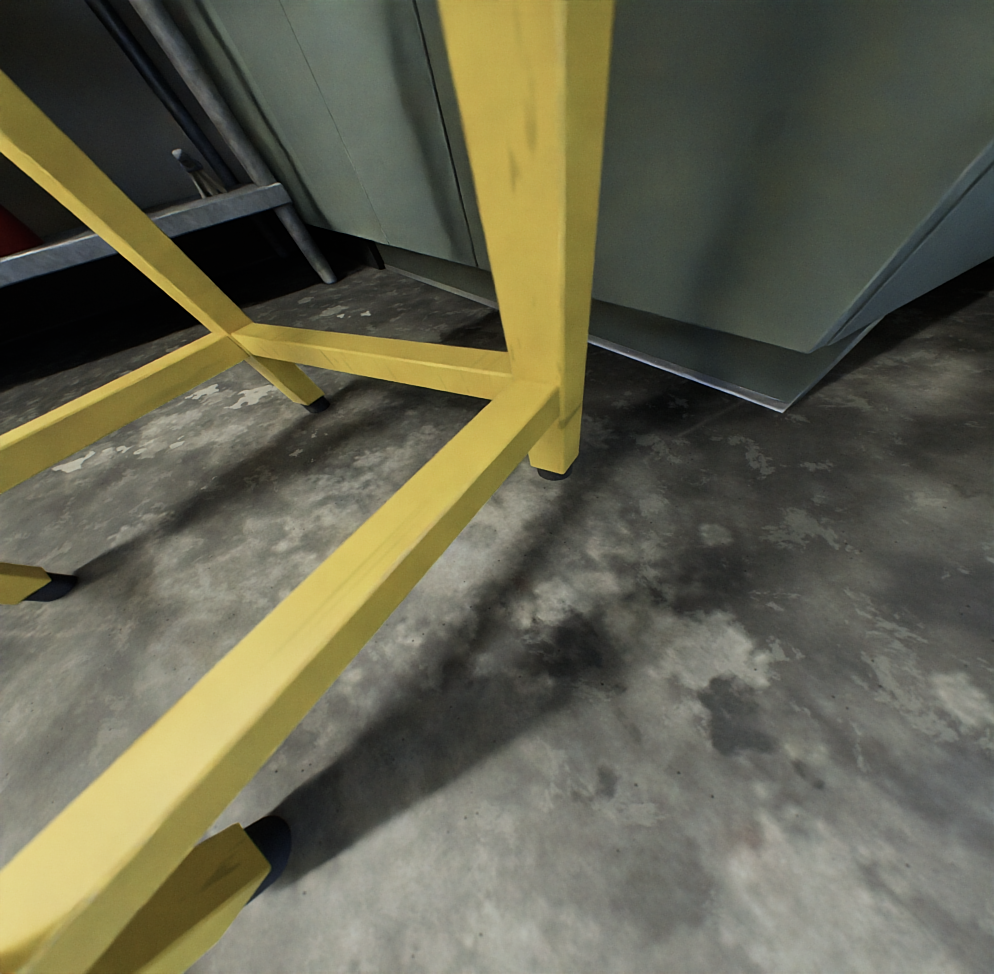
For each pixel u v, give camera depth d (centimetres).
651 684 18.2
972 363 29.3
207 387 52.9
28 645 26.8
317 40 33.3
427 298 61.9
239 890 13.3
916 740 15.2
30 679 24.8
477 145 9.3
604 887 14.0
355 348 23.8
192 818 9.0
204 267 102.9
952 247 17.3
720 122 15.8
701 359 31.9
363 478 32.9
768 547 21.9
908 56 11.3
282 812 17.3
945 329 32.7
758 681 17.5
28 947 7.1
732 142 15.9
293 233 68.1
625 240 23.4
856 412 27.9
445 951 13.6
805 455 26.0
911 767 14.7
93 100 73.8
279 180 76.9
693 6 14.0
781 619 19.2
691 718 17.0
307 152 53.9
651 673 18.5
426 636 21.9
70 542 34.1
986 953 11.6
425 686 20.0
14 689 24.5
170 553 30.7
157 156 83.5
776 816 14.4
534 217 10.4
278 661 10.1
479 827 15.8
